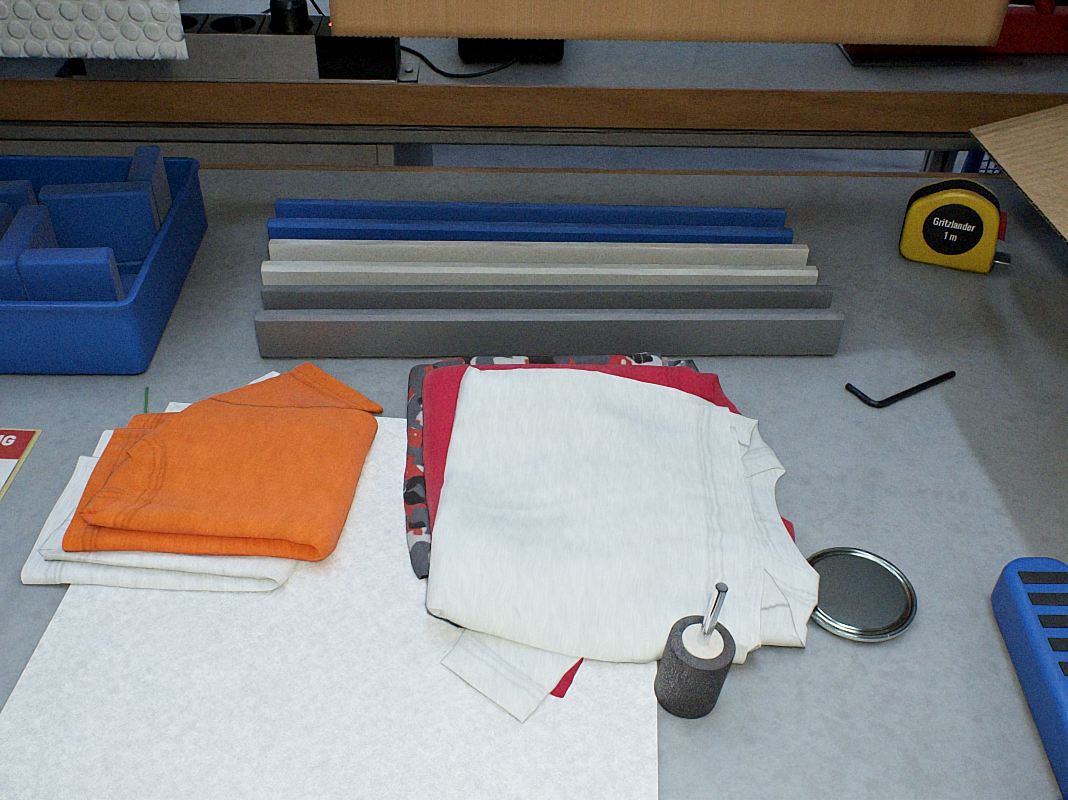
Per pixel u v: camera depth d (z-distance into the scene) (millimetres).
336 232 806
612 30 595
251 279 807
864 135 1056
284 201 827
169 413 664
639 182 940
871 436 682
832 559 591
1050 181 590
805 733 512
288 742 499
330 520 578
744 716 519
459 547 541
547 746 501
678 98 983
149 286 716
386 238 809
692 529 575
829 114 996
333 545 574
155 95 972
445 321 714
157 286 733
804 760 501
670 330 725
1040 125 634
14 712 509
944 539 614
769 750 505
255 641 544
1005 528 622
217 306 778
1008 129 639
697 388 676
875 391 718
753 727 514
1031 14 1023
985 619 569
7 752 492
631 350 735
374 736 503
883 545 609
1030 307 801
